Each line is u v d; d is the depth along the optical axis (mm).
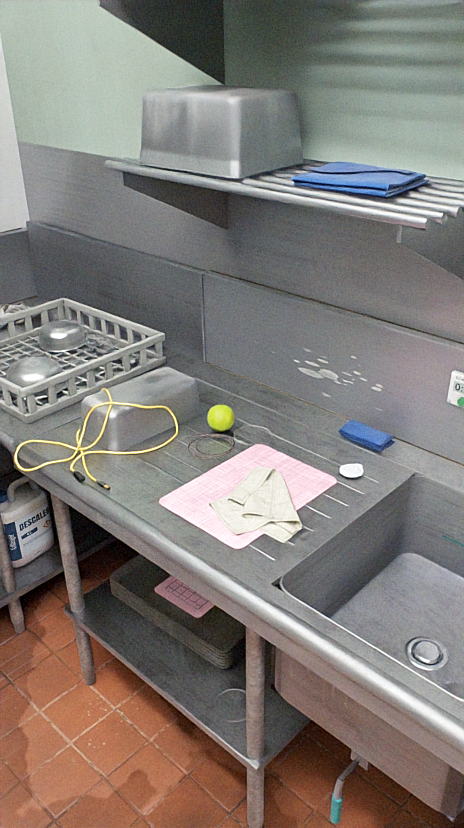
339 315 1741
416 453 1701
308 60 1575
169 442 1762
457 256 1368
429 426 1680
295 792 1869
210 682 1794
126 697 2135
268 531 1445
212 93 1461
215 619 1905
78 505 1600
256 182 1422
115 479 1622
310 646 1182
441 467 1647
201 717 1704
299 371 1907
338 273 1738
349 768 1351
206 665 1841
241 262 1951
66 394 1979
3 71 2363
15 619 2324
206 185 1446
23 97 2357
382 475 1627
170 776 1909
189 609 1933
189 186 1784
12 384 1828
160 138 1546
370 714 1253
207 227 1991
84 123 2191
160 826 1792
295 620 1216
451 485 1584
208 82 1794
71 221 2435
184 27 1613
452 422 1631
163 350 2255
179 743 1997
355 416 1829
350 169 1393
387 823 1794
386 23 1423
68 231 2441
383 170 1367
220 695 1759
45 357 2027
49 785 1889
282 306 1861
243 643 1829
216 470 1644
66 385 2010
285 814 1816
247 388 2009
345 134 1581
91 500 1541
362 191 1288
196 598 1970
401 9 1392
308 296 1831
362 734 1292
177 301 2149
